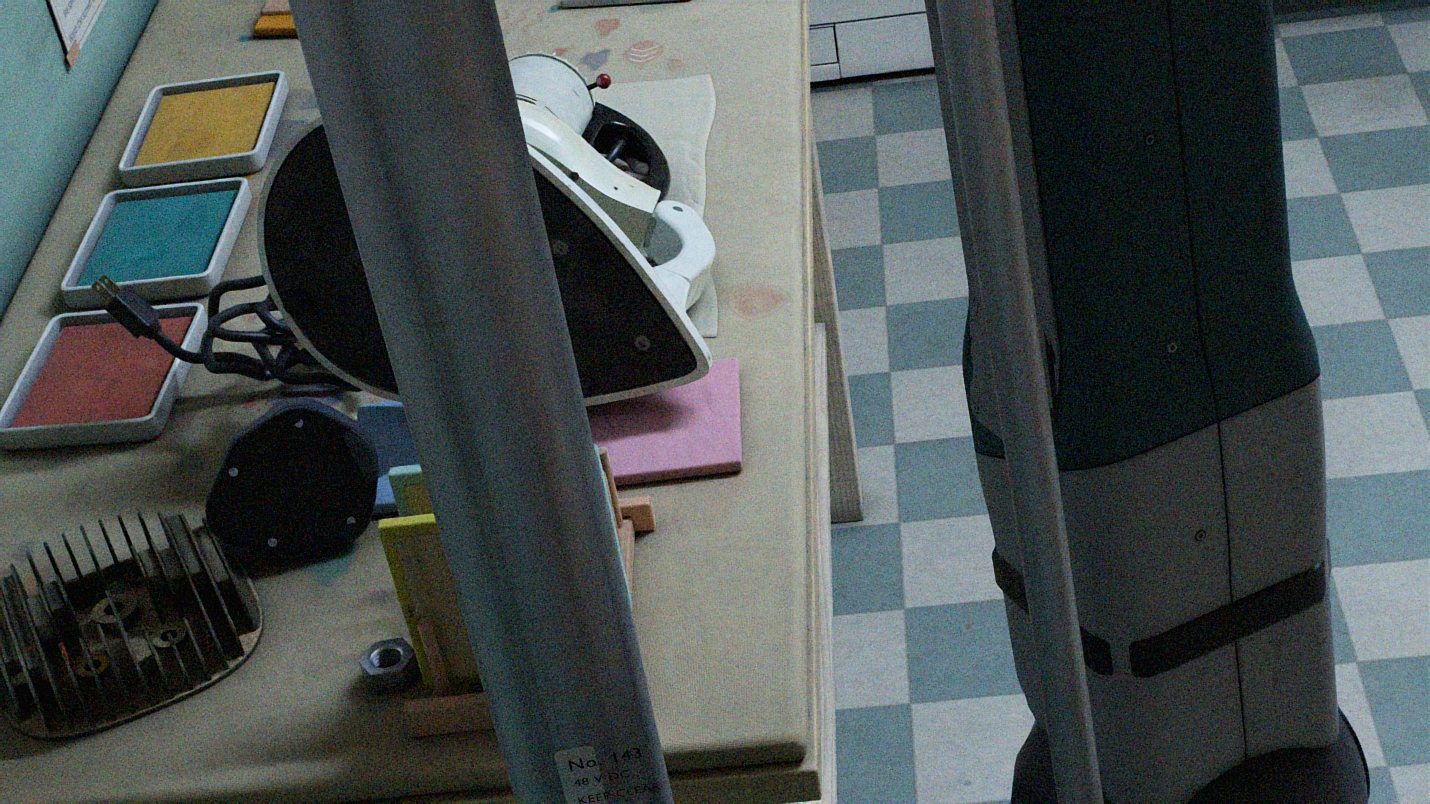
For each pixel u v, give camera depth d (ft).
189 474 5.091
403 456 4.973
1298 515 2.593
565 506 2.211
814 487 4.887
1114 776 2.717
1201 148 2.346
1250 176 2.386
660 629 4.449
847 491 9.218
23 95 6.109
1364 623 8.428
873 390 10.025
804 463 4.849
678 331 4.935
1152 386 2.441
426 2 1.873
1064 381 2.451
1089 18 2.227
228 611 4.661
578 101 5.688
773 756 4.178
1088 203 2.323
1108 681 2.635
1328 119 11.302
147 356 5.421
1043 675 2.382
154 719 4.448
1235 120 2.348
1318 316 9.998
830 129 11.923
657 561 4.617
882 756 8.232
